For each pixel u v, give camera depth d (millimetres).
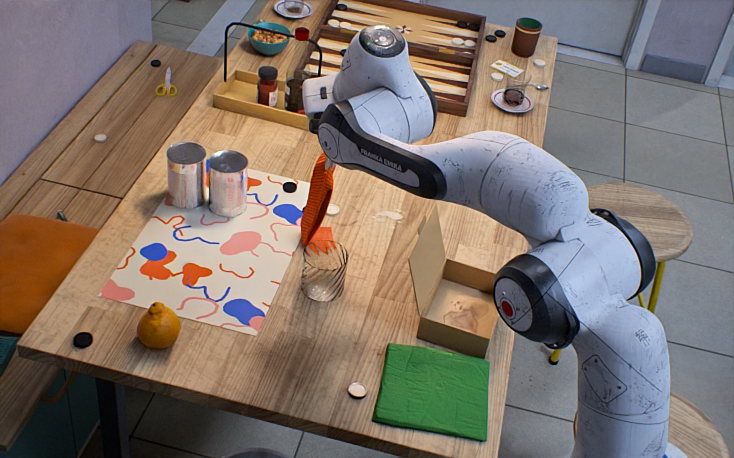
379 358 1565
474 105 2232
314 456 2298
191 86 2709
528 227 1121
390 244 1798
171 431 2307
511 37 2528
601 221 1142
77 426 2087
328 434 1459
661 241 2380
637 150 3551
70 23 2458
